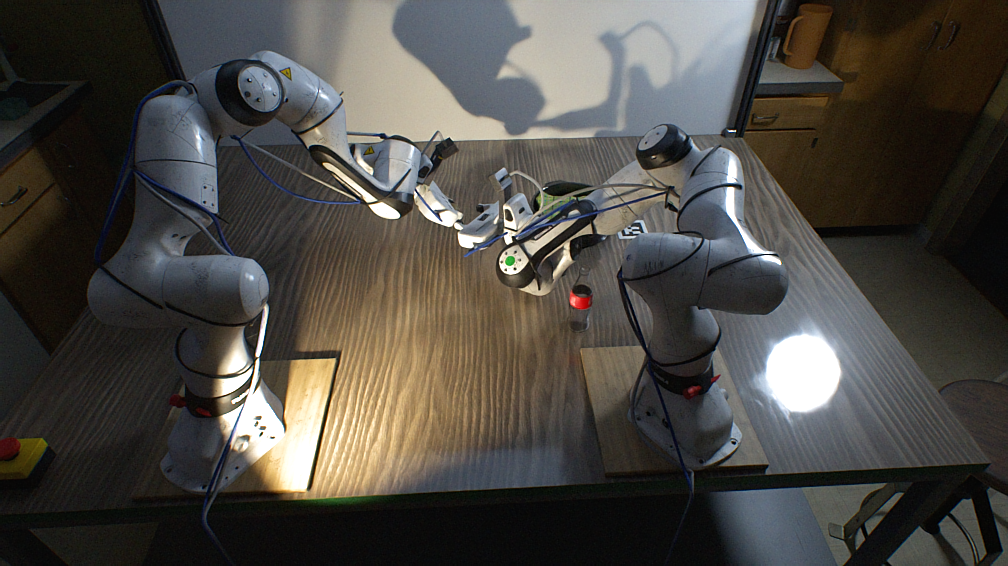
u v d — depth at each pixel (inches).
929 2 88.03
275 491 39.88
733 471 41.52
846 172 106.85
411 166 49.81
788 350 50.36
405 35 70.05
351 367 48.72
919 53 93.11
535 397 46.42
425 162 53.91
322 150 43.74
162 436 42.97
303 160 75.08
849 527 71.68
